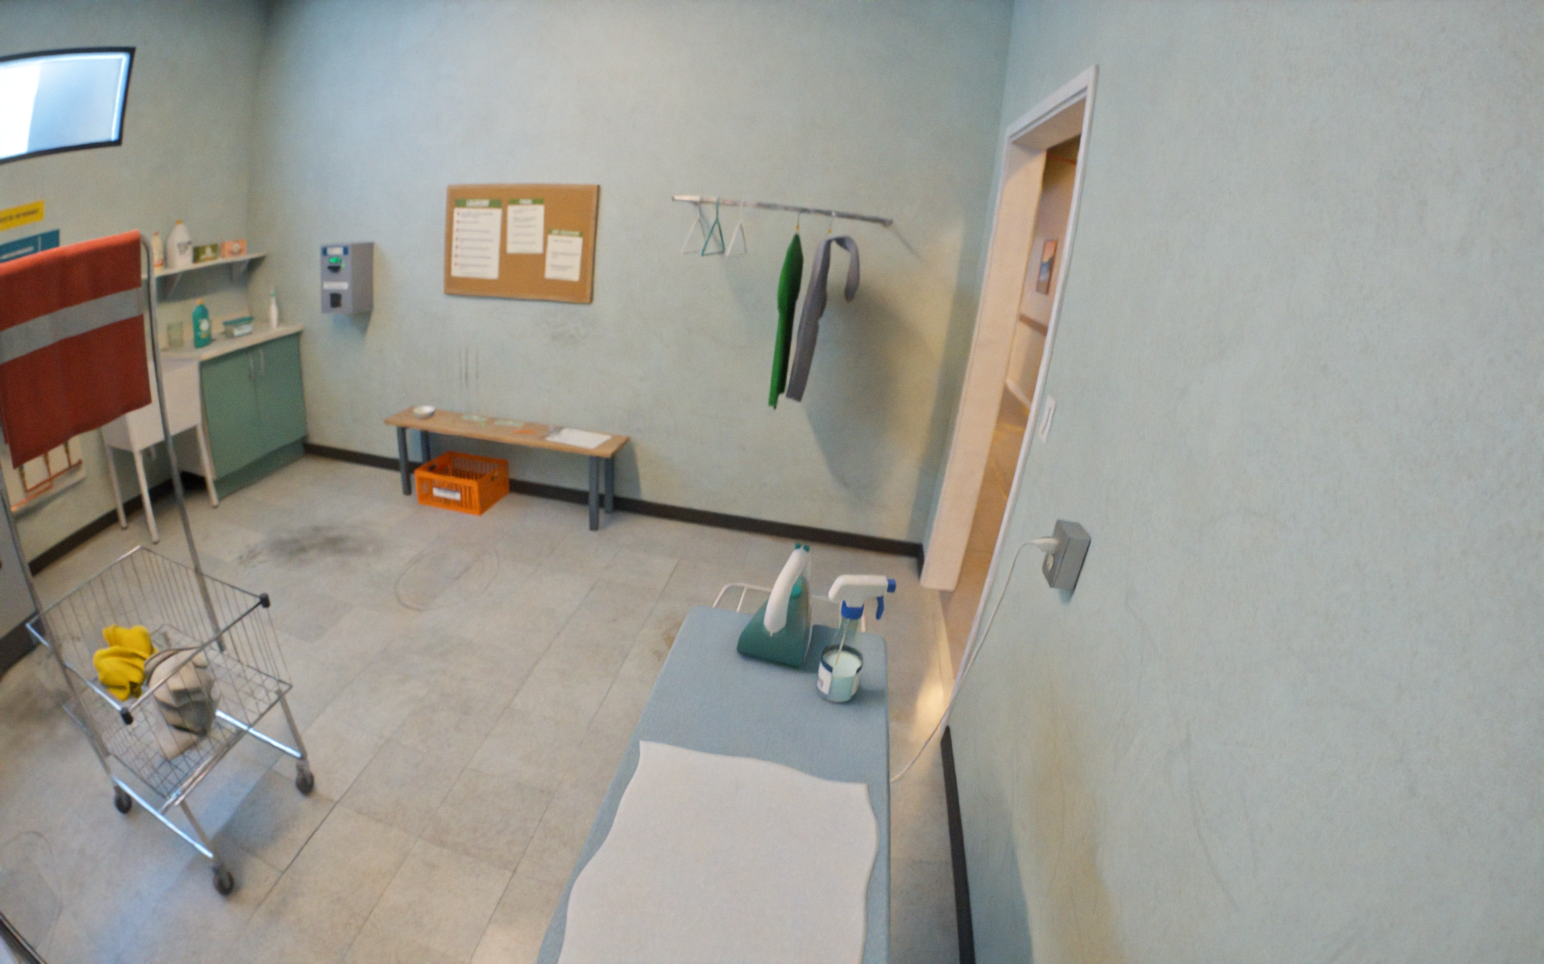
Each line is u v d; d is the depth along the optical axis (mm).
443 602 2502
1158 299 1034
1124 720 946
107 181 1853
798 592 1155
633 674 2299
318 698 1832
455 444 3507
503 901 1354
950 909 1511
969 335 2891
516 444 3462
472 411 3417
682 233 2952
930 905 1522
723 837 741
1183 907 631
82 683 1409
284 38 2604
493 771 1755
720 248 2963
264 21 2530
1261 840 535
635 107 2735
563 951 555
